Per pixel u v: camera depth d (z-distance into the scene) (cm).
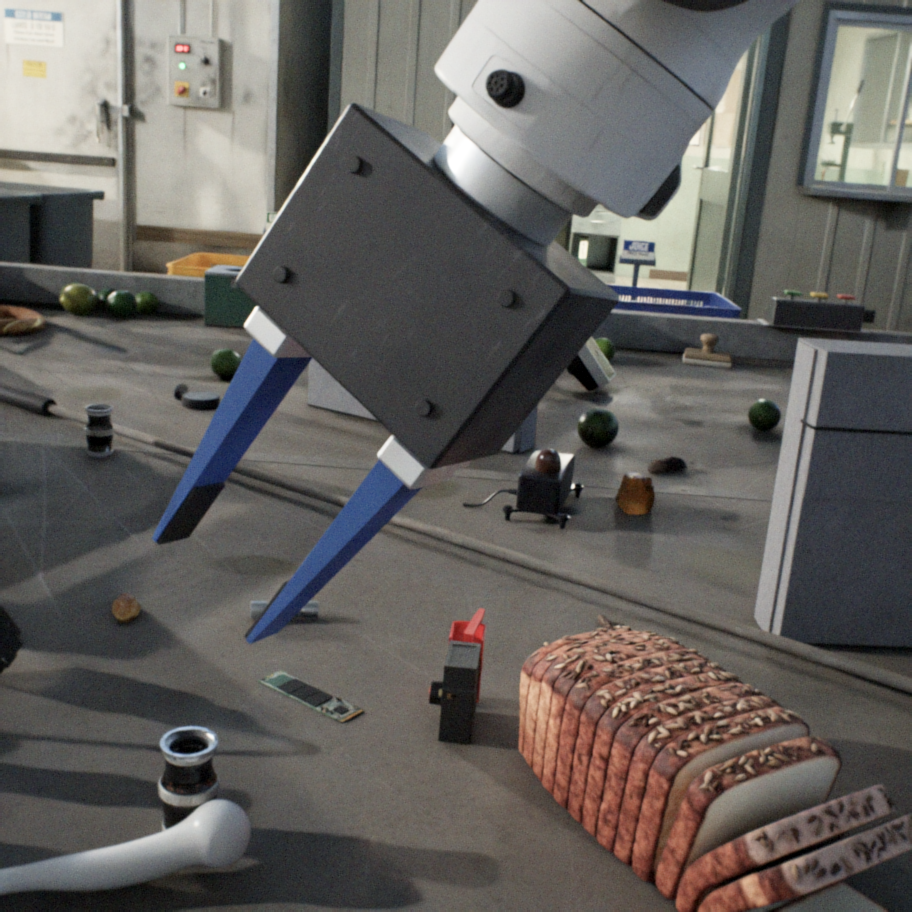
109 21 674.5
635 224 955.8
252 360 43.2
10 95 688.0
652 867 57.5
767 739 58.7
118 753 66.4
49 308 210.2
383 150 38.1
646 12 33.2
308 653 80.9
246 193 709.9
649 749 57.1
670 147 36.5
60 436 129.3
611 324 213.3
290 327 40.2
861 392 82.3
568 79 34.1
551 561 102.3
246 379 43.4
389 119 40.5
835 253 534.5
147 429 134.9
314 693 74.8
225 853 54.8
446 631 86.2
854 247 533.5
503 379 37.1
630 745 58.0
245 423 44.6
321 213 39.3
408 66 515.1
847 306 208.9
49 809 60.7
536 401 42.6
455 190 37.2
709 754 56.3
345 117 38.5
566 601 93.6
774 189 526.9
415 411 38.4
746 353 214.2
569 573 95.2
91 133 693.1
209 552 98.2
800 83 513.5
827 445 83.3
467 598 92.7
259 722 71.1
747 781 54.3
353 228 38.8
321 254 39.4
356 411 147.6
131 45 686.8
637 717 58.8
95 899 54.0
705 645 87.2
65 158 695.6
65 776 63.8
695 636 88.7
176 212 714.4
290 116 745.4
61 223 279.6
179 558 96.4
